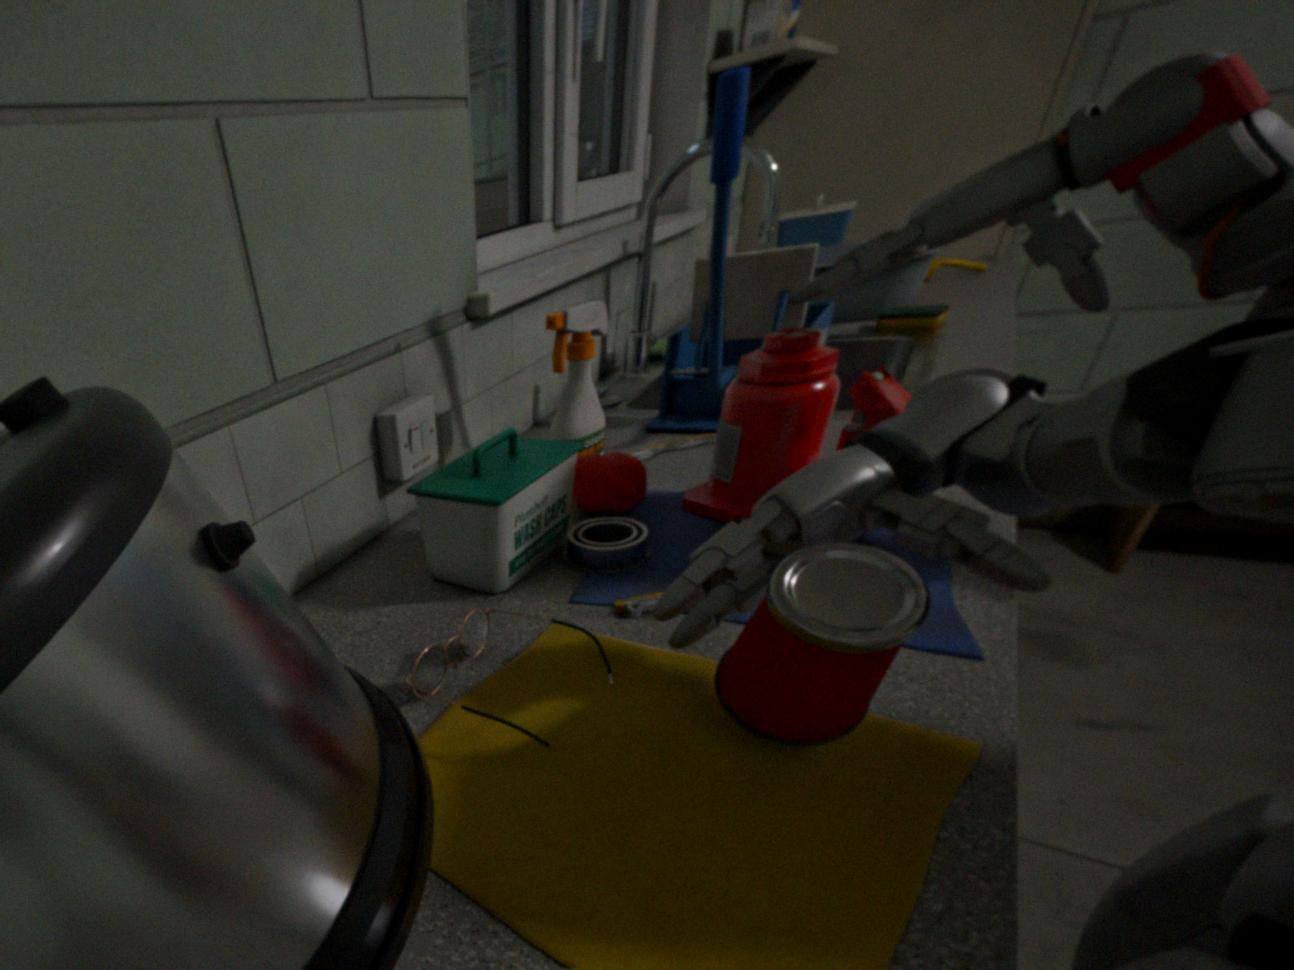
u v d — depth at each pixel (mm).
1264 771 1296
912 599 331
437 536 662
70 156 452
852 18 1484
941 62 1440
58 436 186
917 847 352
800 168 1670
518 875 383
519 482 609
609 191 1326
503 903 369
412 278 772
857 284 1263
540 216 1195
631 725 470
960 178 1514
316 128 608
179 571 197
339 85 616
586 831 400
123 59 462
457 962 347
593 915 353
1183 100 394
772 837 374
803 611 345
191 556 205
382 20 636
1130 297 1758
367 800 269
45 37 422
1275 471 238
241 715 210
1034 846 1253
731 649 426
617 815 406
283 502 691
